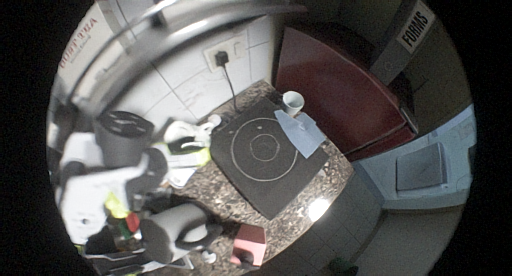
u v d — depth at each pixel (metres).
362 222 0.984
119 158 0.060
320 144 0.450
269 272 0.818
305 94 0.492
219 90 0.442
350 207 1.075
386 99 0.214
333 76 0.325
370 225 0.949
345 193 1.141
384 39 0.179
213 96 0.444
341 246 0.895
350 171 0.410
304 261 0.862
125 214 0.073
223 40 0.281
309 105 0.517
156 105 0.283
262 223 0.348
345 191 1.151
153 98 0.259
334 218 1.042
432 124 0.252
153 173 0.125
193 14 0.107
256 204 0.316
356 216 1.024
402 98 0.214
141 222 0.147
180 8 0.085
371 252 0.638
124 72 0.063
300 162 0.360
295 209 0.366
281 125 0.403
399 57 0.133
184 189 0.380
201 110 0.453
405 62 0.126
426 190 0.499
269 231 0.338
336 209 1.080
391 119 0.227
